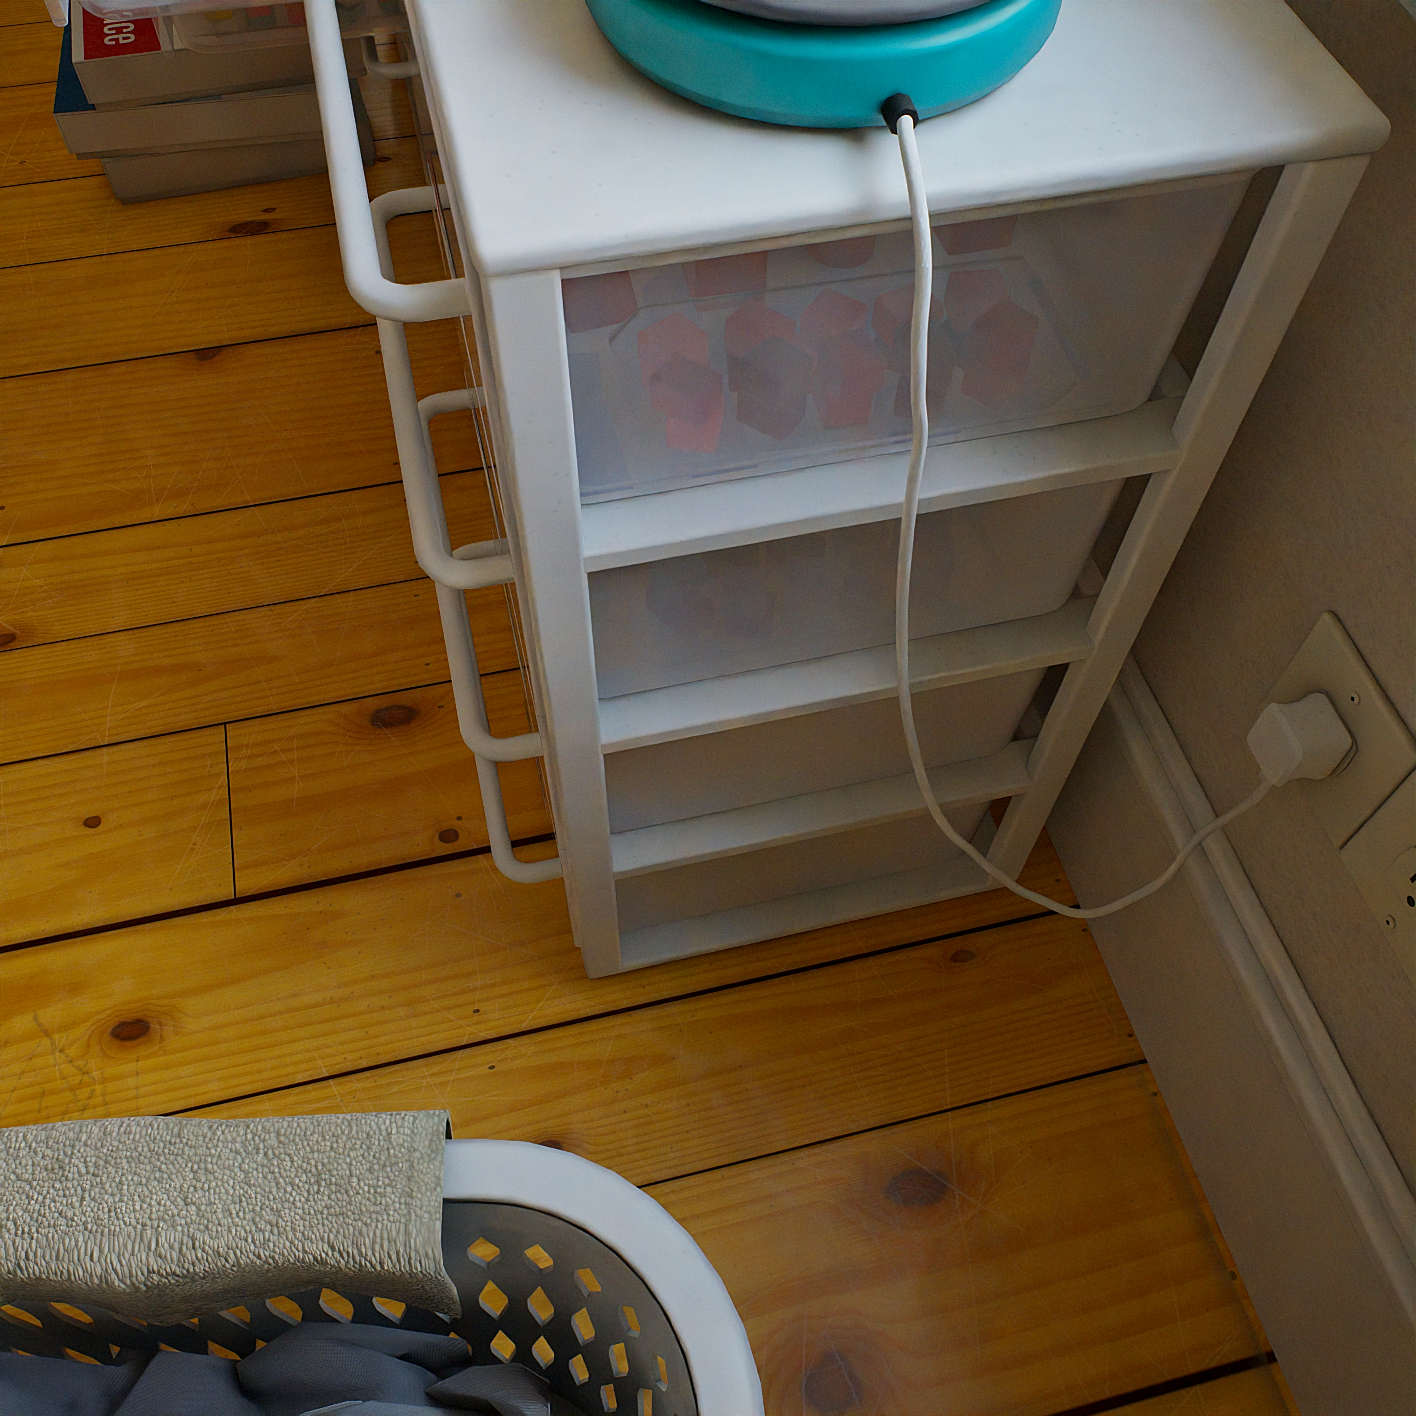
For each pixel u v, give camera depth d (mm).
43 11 1498
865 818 766
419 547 543
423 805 950
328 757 970
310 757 970
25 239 1281
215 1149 517
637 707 639
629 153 412
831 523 532
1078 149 418
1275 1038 688
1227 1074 755
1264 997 698
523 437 452
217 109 1248
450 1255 567
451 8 455
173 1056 846
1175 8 465
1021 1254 792
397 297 421
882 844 845
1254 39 455
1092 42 452
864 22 385
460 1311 547
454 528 1093
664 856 749
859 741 726
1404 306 525
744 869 825
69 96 1238
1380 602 573
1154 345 520
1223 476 673
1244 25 460
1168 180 427
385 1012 865
